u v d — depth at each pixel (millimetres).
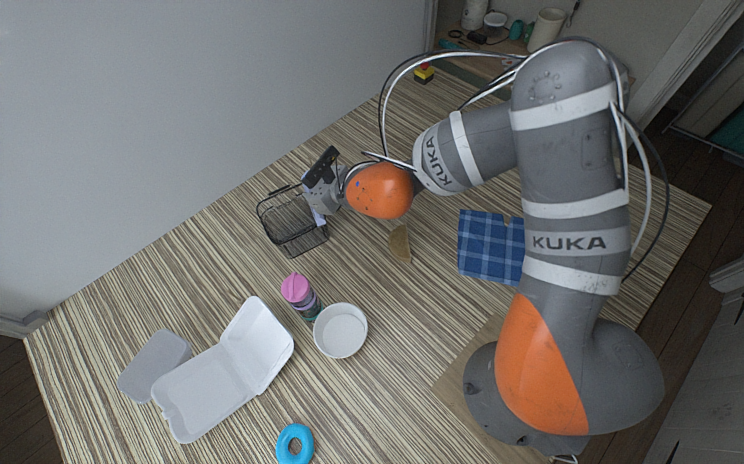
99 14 690
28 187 784
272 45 999
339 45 1176
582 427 439
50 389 885
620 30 1384
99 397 868
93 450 805
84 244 961
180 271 1056
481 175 546
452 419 799
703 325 1686
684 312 1725
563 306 433
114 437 817
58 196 839
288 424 812
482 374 746
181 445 800
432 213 1124
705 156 2276
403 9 1289
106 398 866
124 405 855
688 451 1233
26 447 1555
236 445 794
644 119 1636
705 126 2202
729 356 1410
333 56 1187
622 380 425
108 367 908
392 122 1381
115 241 1024
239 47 934
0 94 659
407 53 1466
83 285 1037
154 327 962
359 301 971
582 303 426
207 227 1143
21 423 1611
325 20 1076
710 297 1760
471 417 789
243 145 1145
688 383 1508
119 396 867
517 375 463
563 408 435
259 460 776
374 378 857
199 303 994
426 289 980
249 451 786
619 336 460
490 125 520
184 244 1111
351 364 879
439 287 981
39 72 679
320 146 1327
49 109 725
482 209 1122
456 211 1123
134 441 810
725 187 2131
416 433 788
